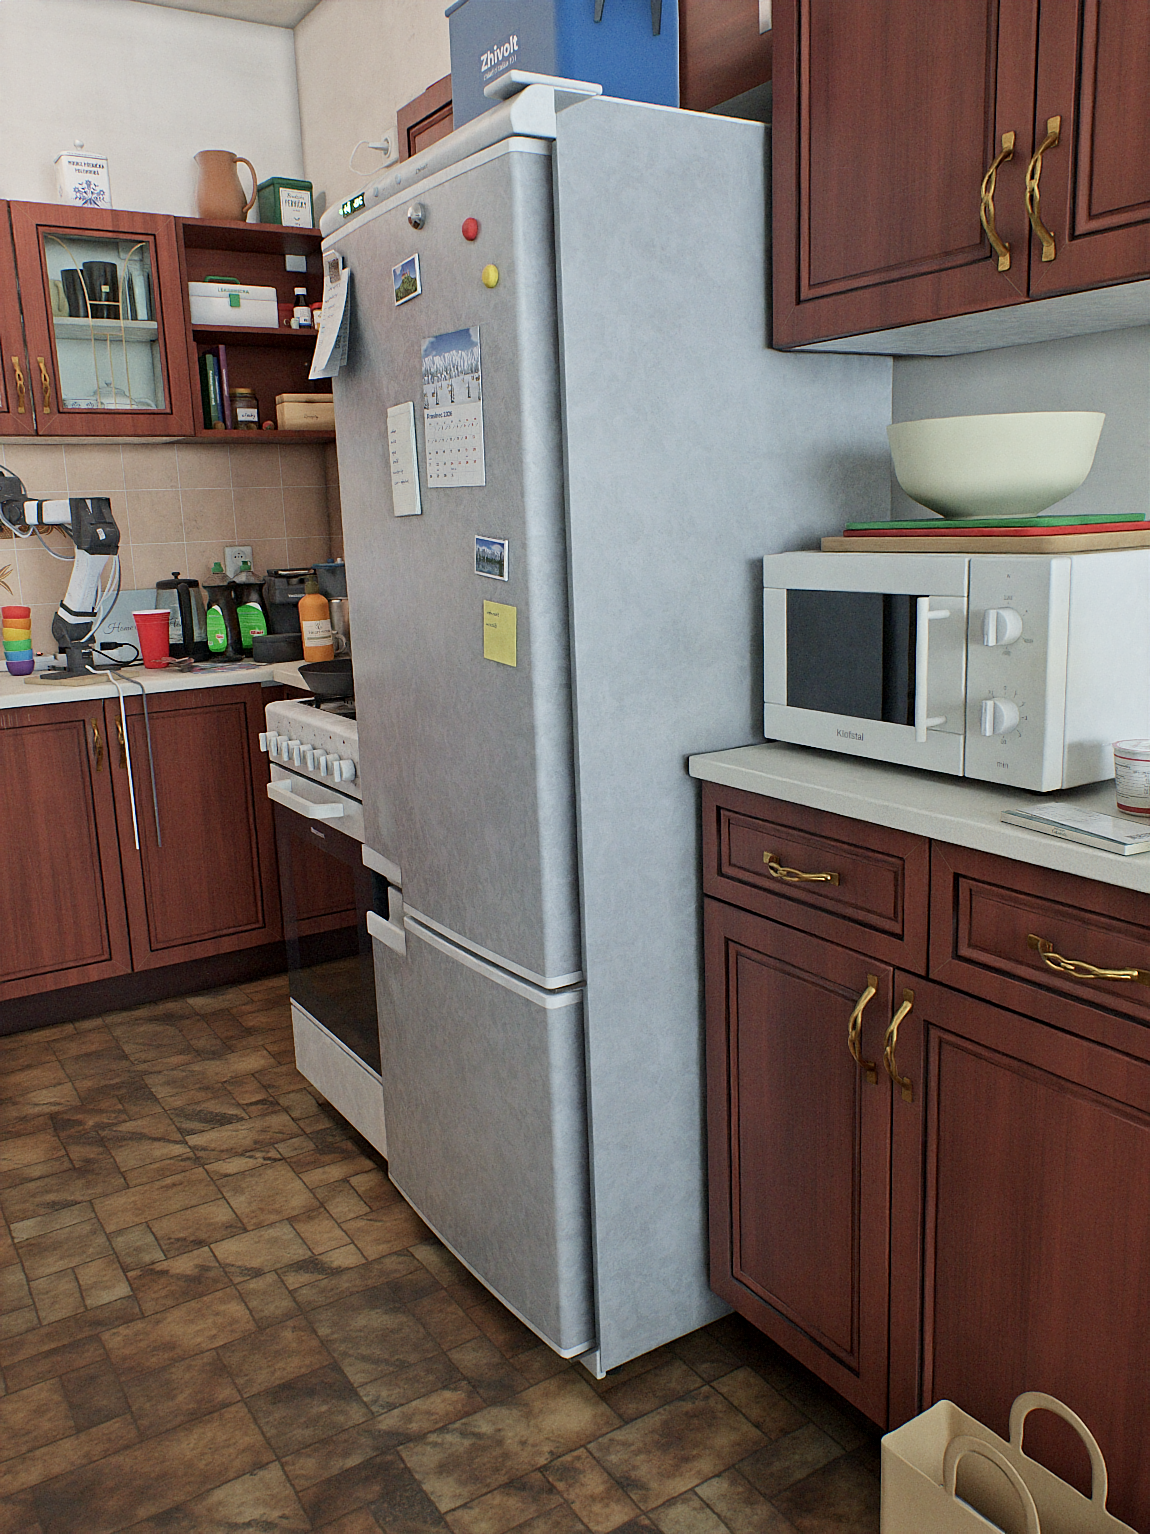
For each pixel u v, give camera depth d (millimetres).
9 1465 1680
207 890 3292
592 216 1489
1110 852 1143
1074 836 1179
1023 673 1321
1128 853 1129
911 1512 1300
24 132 3308
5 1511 1602
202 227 3318
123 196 3457
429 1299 1999
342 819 2226
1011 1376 1357
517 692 1579
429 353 1633
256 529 3782
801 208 1558
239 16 3524
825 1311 1613
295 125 3674
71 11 3325
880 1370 1529
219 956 3373
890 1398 1520
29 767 3014
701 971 1756
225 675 3200
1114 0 1184
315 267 3670
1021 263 1299
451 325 1581
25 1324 1976
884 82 1426
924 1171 1427
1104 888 1167
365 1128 2345
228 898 3326
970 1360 1406
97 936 3159
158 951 3241
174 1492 1622
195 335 3435
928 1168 1417
